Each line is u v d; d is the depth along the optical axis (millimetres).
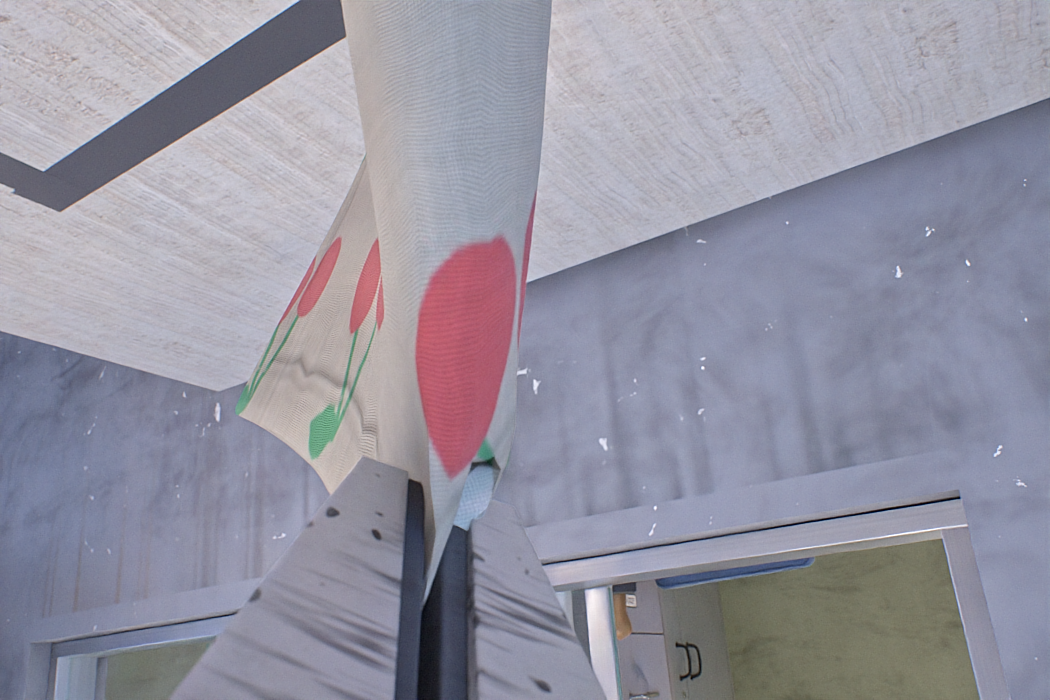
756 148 663
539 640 61
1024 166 668
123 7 488
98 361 1322
